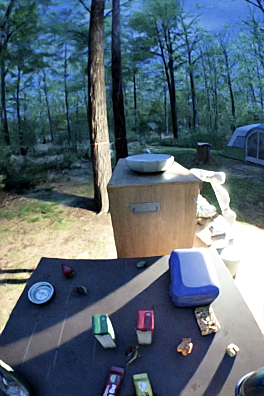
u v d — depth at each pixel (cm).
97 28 186.4
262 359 16.5
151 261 59.8
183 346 25.2
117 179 77.6
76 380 18.3
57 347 26.3
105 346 27.0
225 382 14.8
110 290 47.3
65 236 226.0
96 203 301.8
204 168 591.3
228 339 25.9
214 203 300.2
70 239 218.7
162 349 27.3
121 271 55.6
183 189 70.1
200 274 42.2
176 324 34.0
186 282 40.2
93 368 22.2
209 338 27.9
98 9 166.9
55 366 20.8
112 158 962.3
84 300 43.0
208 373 18.6
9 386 9.2
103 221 265.1
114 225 75.3
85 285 49.1
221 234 94.0
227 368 18.3
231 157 818.1
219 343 25.7
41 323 32.6
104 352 26.9
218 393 12.6
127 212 73.1
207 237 93.3
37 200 376.7
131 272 54.9
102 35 199.2
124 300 43.4
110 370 21.6
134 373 21.4
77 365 22.4
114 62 469.4
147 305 41.2
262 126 625.3
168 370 21.5
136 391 16.0
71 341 28.9
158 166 79.1
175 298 37.5
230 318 31.8
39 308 37.6
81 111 4036.8
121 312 39.2
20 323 30.5
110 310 39.9
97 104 240.7
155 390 16.7
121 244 79.3
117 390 16.2
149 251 81.4
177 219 75.3
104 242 211.5
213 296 35.5
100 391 16.3
